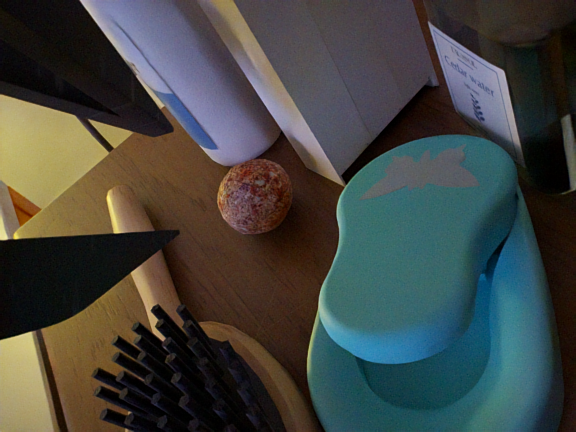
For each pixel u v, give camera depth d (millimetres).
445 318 119
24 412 267
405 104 225
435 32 165
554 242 166
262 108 248
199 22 215
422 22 265
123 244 144
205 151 268
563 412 139
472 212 141
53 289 117
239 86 236
